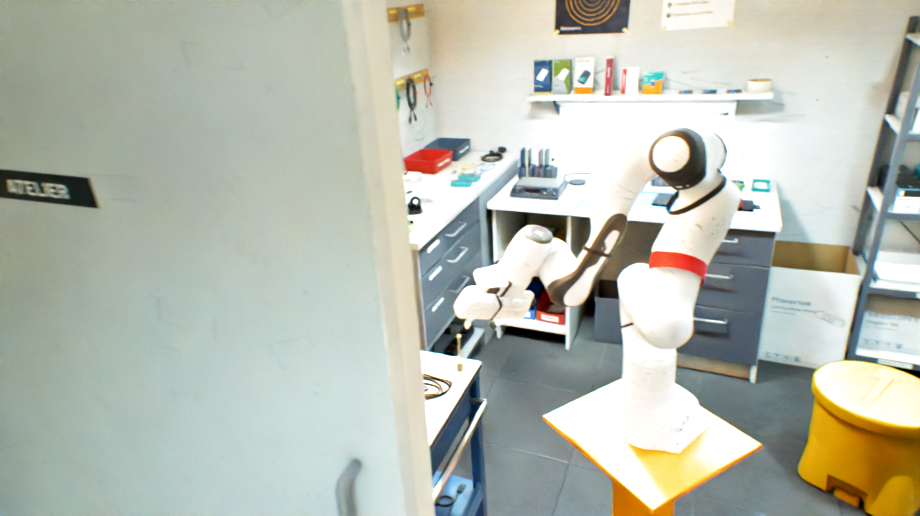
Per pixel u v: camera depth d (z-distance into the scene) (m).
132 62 0.810
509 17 3.273
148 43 0.789
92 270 1.001
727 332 2.886
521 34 3.282
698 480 1.353
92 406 1.146
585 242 3.402
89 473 1.233
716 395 2.887
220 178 0.833
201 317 0.956
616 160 1.332
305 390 0.935
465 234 2.895
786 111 2.984
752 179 3.082
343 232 0.793
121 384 1.092
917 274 2.816
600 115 3.290
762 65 2.947
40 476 1.297
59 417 1.195
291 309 0.881
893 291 2.785
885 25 2.747
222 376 0.992
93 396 1.133
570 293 1.403
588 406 1.579
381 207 0.788
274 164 0.791
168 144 0.843
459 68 3.478
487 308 1.520
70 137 0.902
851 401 2.218
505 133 3.523
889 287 2.793
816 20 2.818
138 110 0.838
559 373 3.080
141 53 0.799
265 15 0.713
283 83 0.739
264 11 0.711
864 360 2.940
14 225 1.023
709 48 2.995
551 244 1.417
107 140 0.880
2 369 1.196
